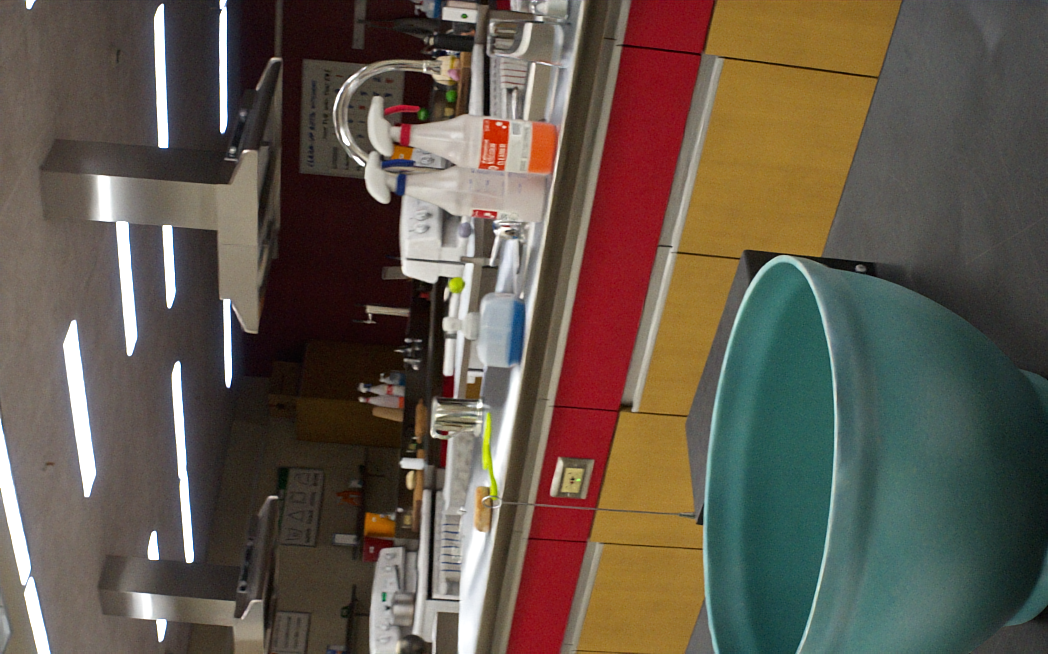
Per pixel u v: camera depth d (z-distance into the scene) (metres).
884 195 0.653
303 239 12.536
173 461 9.591
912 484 0.390
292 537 12.082
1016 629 0.471
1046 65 0.482
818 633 0.395
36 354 5.604
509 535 2.630
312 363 13.041
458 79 5.890
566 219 2.129
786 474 0.541
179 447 9.868
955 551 0.396
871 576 0.391
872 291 0.431
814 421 0.538
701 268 2.230
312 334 13.316
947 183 0.573
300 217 12.367
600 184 2.113
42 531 5.907
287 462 12.808
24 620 4.386
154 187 5.462
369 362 13.167
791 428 0.539
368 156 2.272
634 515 2.635
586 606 2.824
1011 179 0.509
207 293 10.659
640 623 2.870
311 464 12.833
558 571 2.743
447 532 7.151
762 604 0.517
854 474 0.385
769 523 0.537
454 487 5.737
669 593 2.804
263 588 6.962
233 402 13.048
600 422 2.461
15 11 4.799
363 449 13.086
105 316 6.934
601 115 2.047
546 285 2.217
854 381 0.395
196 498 10.927
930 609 0.400
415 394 8.695
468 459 5.770
